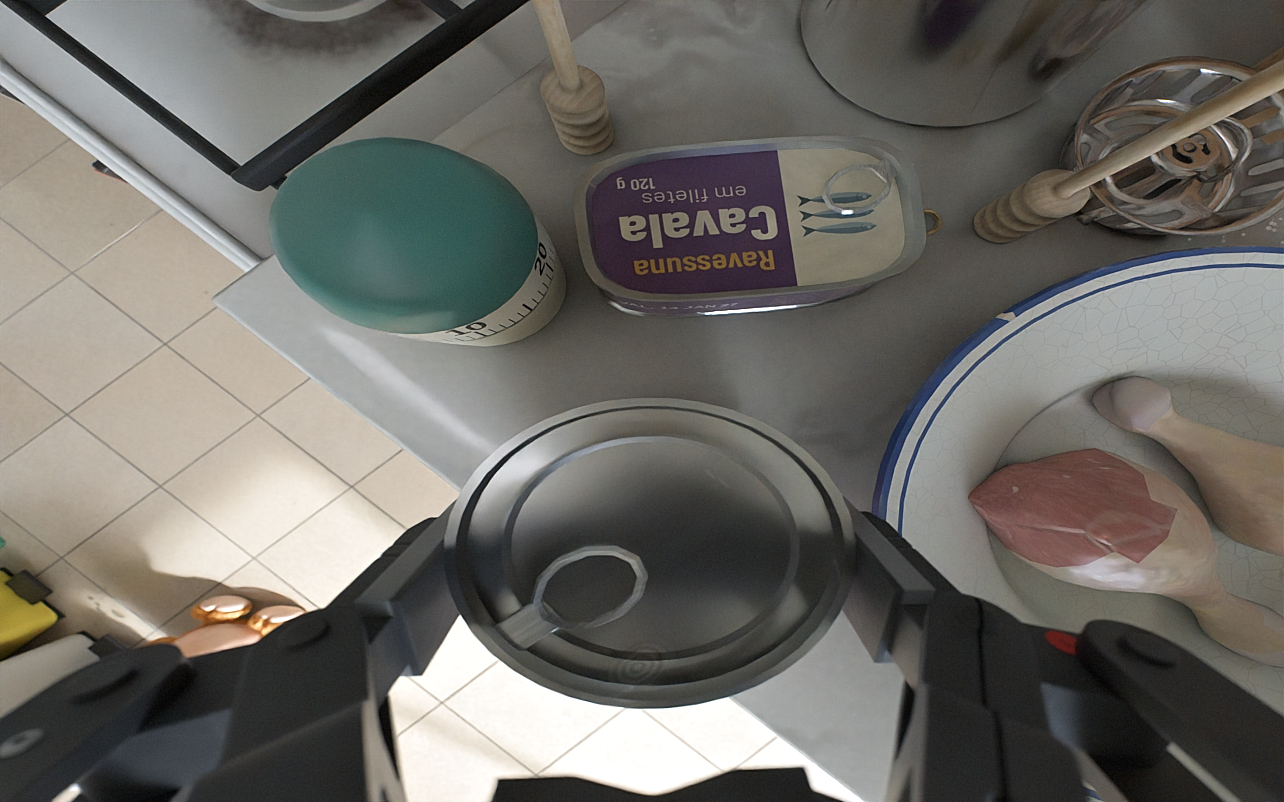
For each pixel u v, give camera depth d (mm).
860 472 157
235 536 1040
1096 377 138
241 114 200
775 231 132
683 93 159
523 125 158
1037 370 131
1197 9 162
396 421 156
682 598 81
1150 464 151
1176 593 128
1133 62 161
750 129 159
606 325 157
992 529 138
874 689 155
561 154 158
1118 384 141
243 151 199
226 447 1044
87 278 1049
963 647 55
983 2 112
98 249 1051
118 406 1044
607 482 81
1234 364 139
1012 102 147
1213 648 143
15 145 1054
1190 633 148
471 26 163
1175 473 151
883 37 131
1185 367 141
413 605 68
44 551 1035
